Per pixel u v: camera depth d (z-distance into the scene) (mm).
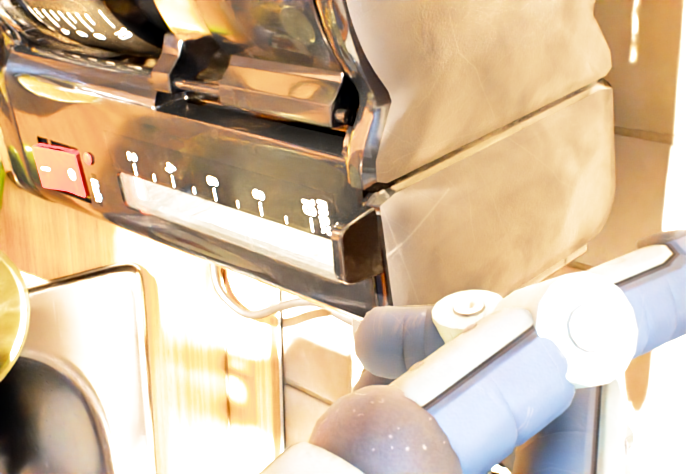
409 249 402
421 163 399
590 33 453
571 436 134
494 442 123
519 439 127
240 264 479
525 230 449
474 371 124
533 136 442
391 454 117
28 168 610
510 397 124
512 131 435
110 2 507
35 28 585
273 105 414
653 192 519
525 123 441
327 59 389
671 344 530
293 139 420
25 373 761
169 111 479
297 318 755
